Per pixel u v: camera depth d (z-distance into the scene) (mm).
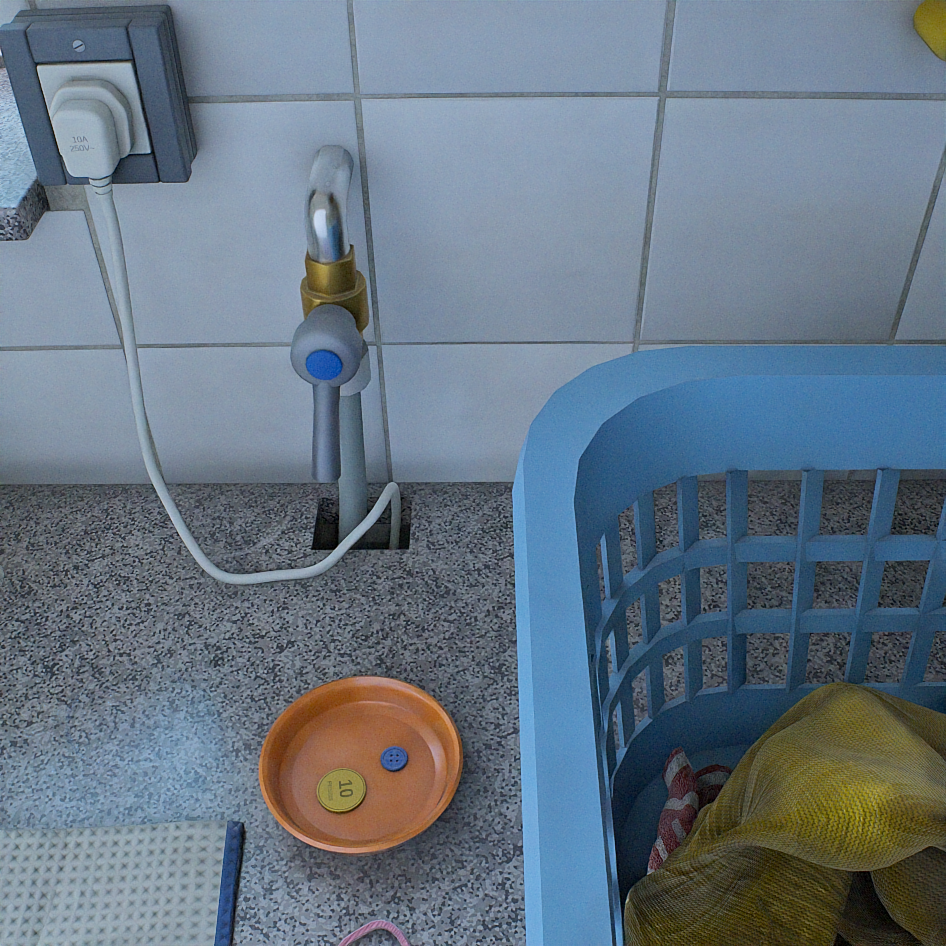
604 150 540
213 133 534
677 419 427
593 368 423
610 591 443
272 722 565
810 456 443
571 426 399
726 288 596
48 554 655
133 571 644
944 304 602
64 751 552
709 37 500
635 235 574
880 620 495
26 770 544
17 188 543
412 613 618
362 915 487
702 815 438
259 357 631
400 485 697
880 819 315
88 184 520
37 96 488
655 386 417
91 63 478
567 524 363
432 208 563
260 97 523
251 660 595
